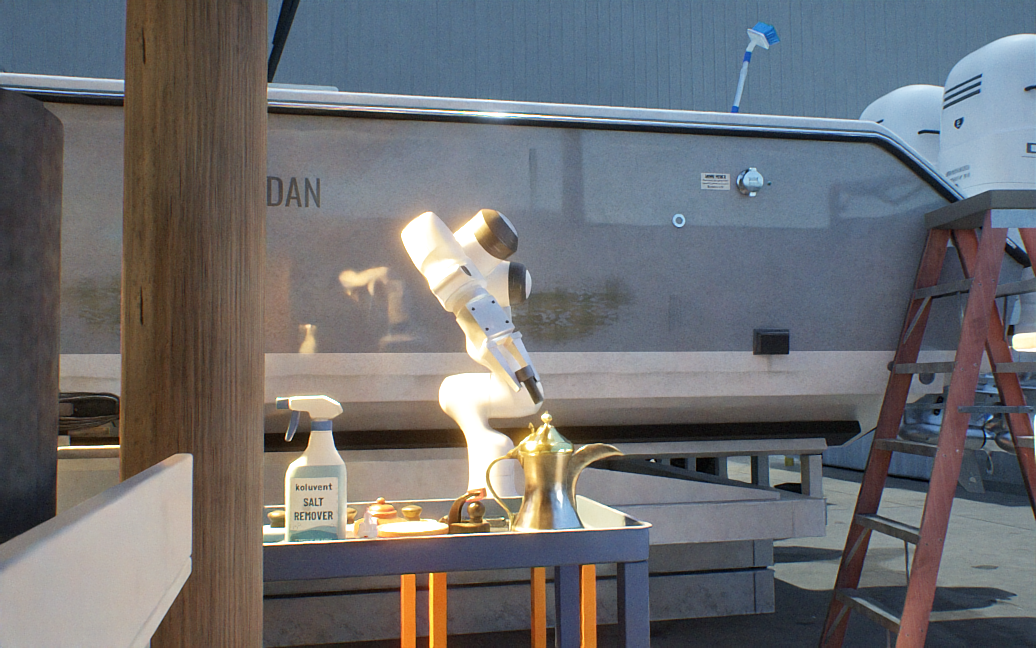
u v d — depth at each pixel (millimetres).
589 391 3583
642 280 3604
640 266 3601
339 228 3355
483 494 1831
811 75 18896
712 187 3658
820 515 4100
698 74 18364
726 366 3690
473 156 3458
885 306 3830
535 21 17714
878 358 3831
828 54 19007
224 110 1215
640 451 4034
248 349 1226
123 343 1218
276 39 5649
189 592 1162
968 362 3278
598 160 3561
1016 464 9131
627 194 3587
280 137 3310
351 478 3725
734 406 3936
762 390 3738
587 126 3528
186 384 1175
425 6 17263
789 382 3758
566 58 17800
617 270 3581
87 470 3519
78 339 3177
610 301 3578
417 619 4210
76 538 523
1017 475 9118
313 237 3336
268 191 3301
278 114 3308
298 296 3329
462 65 17351
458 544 1592
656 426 4035
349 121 3361
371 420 3685
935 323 3878
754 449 4146
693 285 3649
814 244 3757
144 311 1188
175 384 1175
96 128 3180
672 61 18264
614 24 18053
